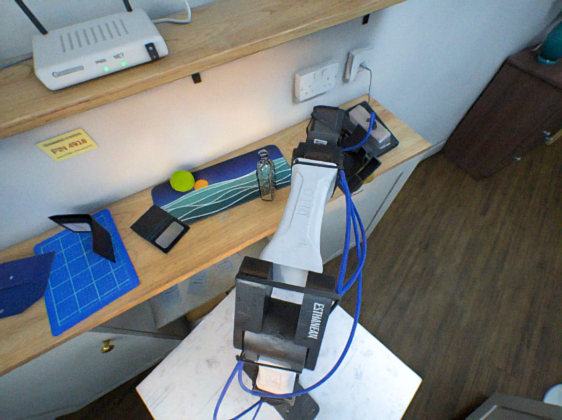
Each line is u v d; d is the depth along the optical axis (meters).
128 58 0.387
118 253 0.694
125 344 0.836
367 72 0.877
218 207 0.756
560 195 1.763
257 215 0.742
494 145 1.641
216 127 0.769
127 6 0.424
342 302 1.459
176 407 0.543
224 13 0.493
